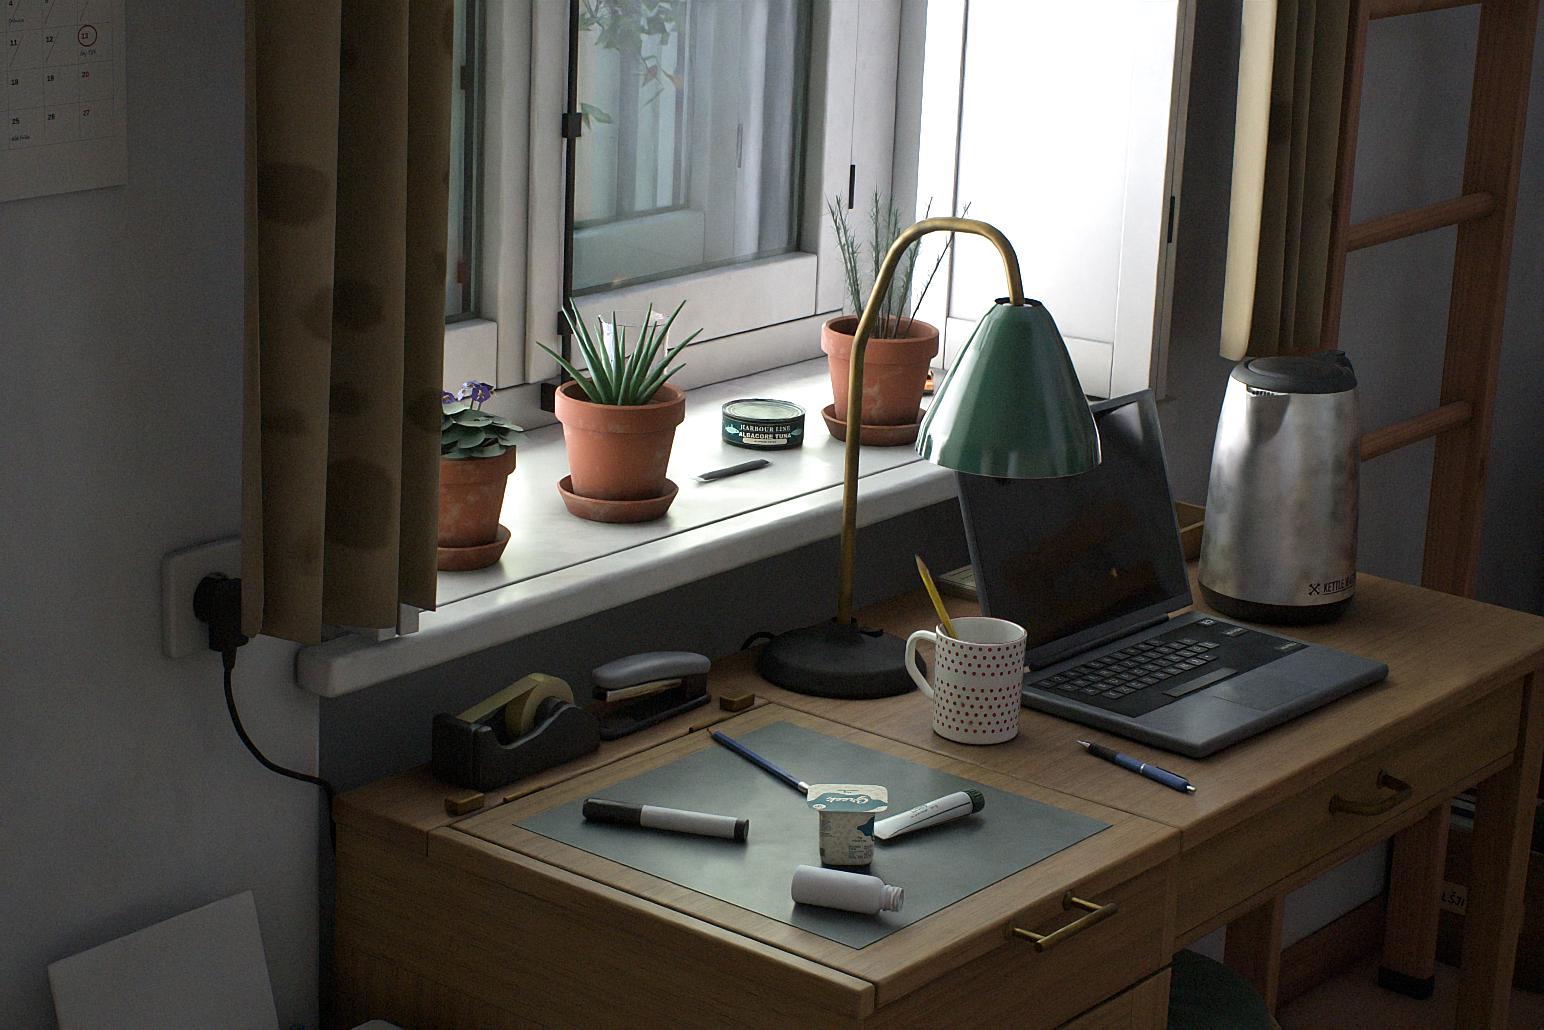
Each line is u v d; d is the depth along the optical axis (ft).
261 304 7.430
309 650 8.256
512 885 8.093
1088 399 11.236
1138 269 10.997
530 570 9.003
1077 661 9.639
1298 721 9.365
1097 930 8.328
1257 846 9.073
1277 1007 13.226
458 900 8.253
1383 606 10.497
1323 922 13.511
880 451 10.428
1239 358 10.968
